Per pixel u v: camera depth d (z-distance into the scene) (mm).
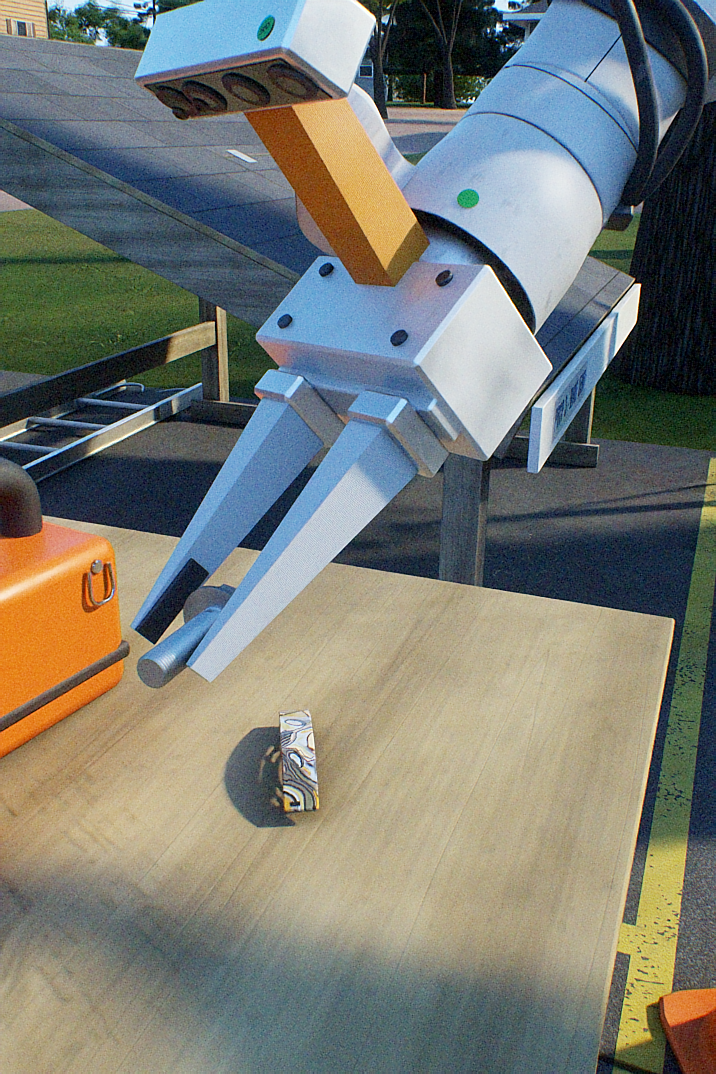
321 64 278
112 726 658
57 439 4348
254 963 476
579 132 366
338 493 334
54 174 2404
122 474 3941
